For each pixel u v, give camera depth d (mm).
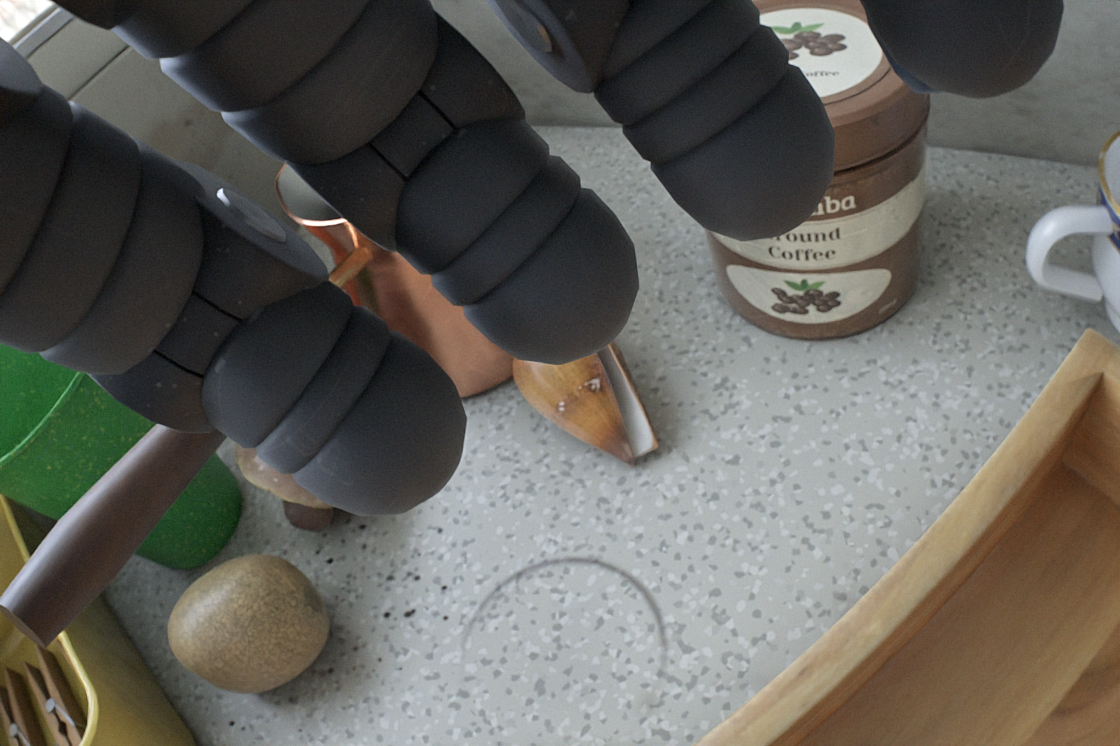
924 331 209
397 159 69
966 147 251
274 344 64
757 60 60
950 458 178
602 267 72
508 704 187
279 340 65
